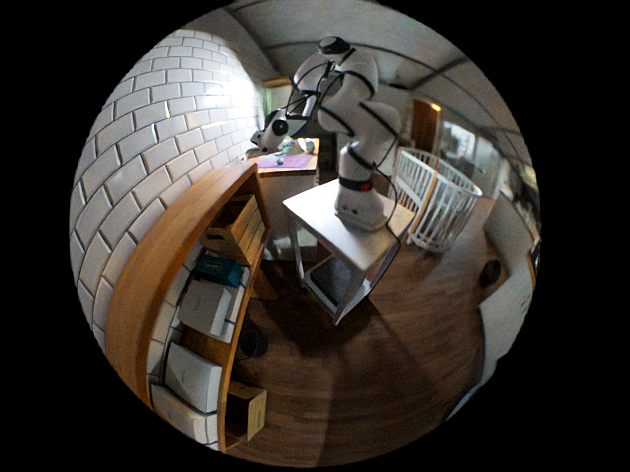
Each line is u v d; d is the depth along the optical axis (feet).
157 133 0.959
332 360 2.505
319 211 1.822
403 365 2.000
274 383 2.104
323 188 2.263
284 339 2.971
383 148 8.063
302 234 3.834
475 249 3.839
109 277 0.432
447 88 2.982
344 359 2.486
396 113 0.845
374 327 2.957
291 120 1.642
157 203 1.248
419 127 14.205
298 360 2.564
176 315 1.388
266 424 1.102
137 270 0.684
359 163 1.282
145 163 0.932
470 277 3.059
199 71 1.045
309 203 1.970
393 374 1.903
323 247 5.066
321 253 4.883
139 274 0.658
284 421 1.243
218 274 1.724
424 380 1.401
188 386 0.626
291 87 4.222
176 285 1.529
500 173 4.452
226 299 1.665
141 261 0.761
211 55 0.992
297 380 2.177
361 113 0.957
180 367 0.804
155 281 0.635
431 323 2.571
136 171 0.819
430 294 3.215
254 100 3.359
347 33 1.999
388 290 3.641
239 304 1.838
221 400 0.738
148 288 0.584
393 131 0.952
